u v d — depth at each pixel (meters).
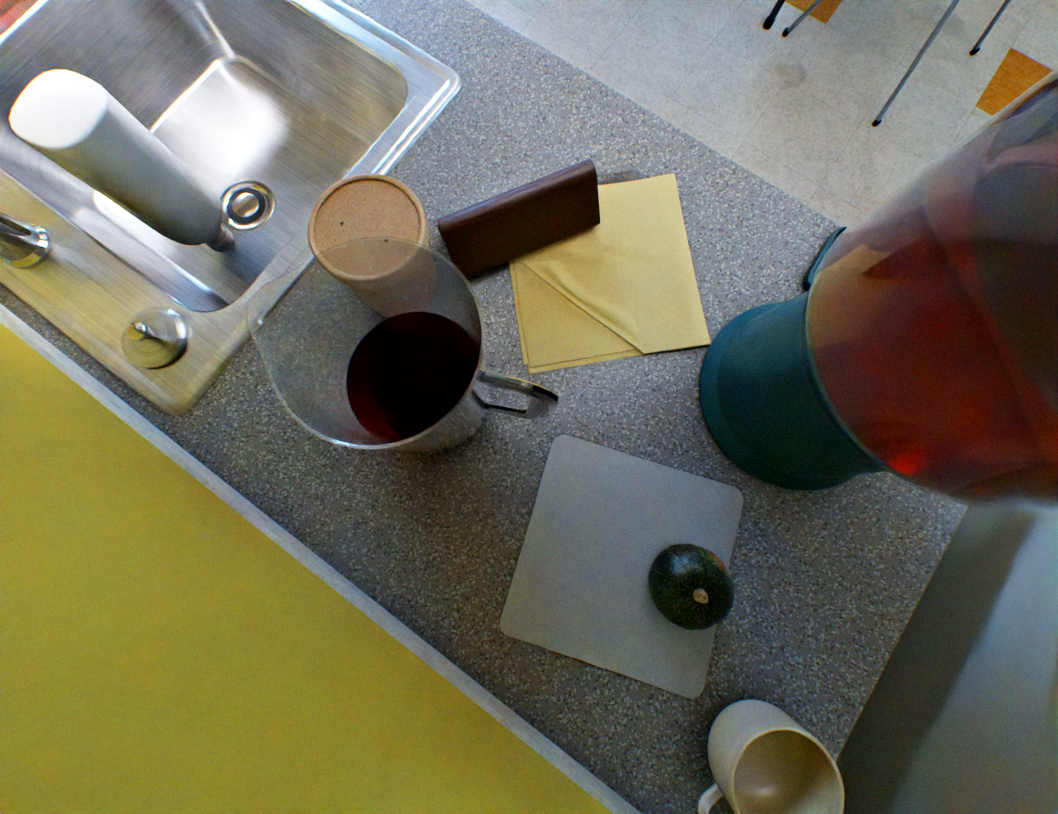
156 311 0.458
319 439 0.444
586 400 0.450
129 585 0.252
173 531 0.324
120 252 0.505
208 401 0.451
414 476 0.438
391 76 0.534
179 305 0.467
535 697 0.403
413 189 0.492
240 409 0.450
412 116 0.505
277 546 0.405
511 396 0.451
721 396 0.426
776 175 1.507
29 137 0.420
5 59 0.537
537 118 0.507
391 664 0.354
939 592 0.530
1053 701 0.385
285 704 0.249
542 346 0.457
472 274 0.461
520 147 0.501
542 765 0.365
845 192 1.495
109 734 0.178
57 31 0.559
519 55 0.522
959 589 0.512
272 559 0.379
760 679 0.405
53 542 0.245
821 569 0.422
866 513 0.431
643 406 0.449
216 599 0.289
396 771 0.258
